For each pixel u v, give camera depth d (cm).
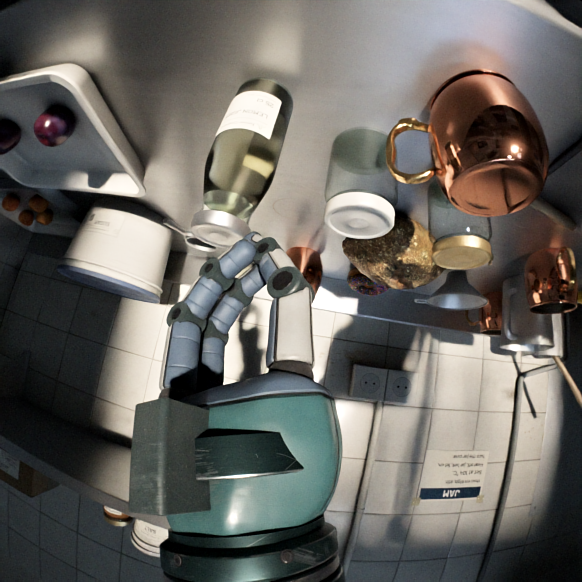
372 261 41.6
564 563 44.4
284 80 21.9
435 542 53.0
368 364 68.7
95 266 43.9
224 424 7.6
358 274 59.0
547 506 53.0
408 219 38.0
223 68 21.3
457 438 62.2
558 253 34.2
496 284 55.6
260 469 6.5
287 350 9.9
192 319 12.9
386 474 59.9
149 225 51.7
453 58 16.2
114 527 53.3
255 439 7.0
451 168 16.9
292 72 21.0
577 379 65.3
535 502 54.0
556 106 16.2
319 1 14.5
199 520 6.0
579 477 54.7
